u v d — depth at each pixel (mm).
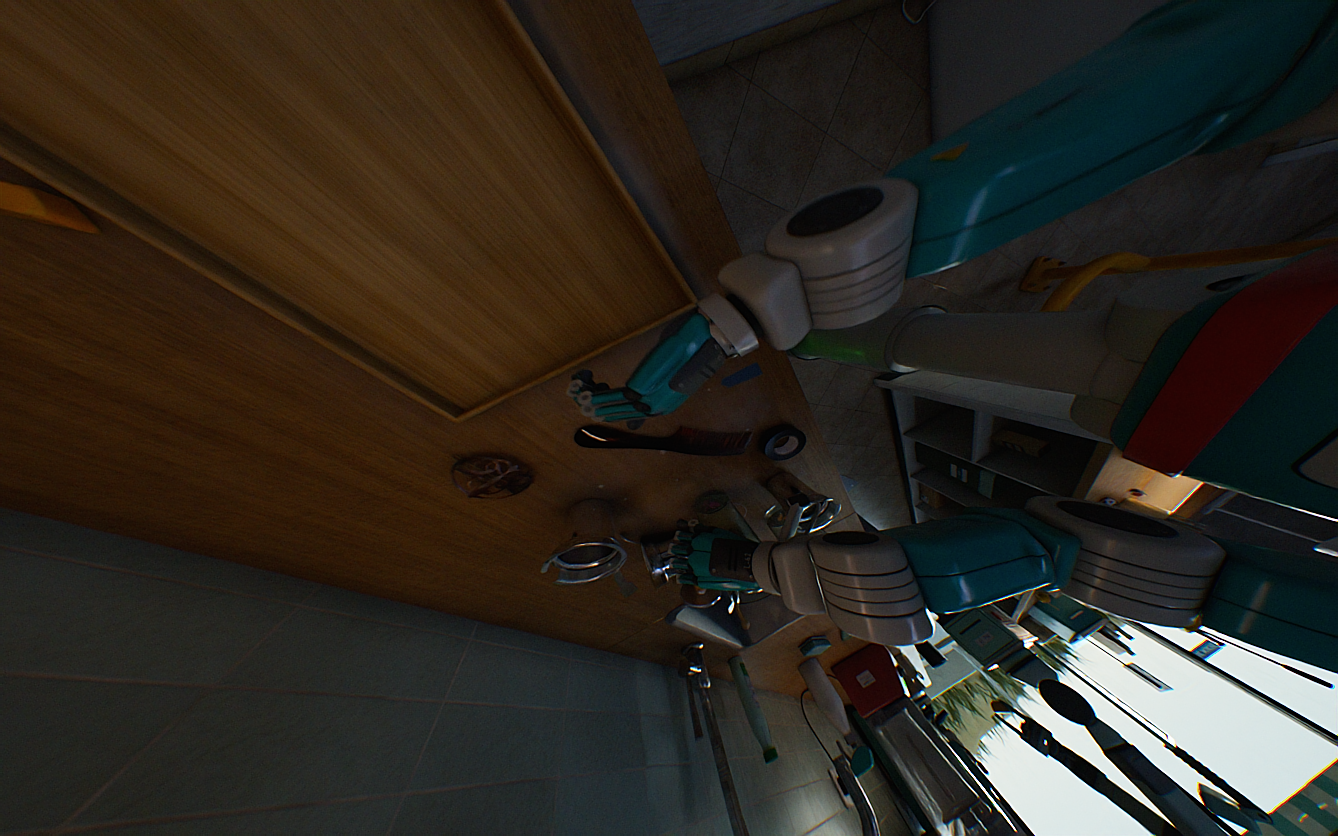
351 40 145
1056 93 95
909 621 145
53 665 171
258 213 161
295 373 203
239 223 161
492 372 237
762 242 1086
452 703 304
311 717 230
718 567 220
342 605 286
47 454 184
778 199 1032
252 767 198
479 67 161
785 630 751
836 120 971
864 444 1925
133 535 218
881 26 888
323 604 276
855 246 99
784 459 389
